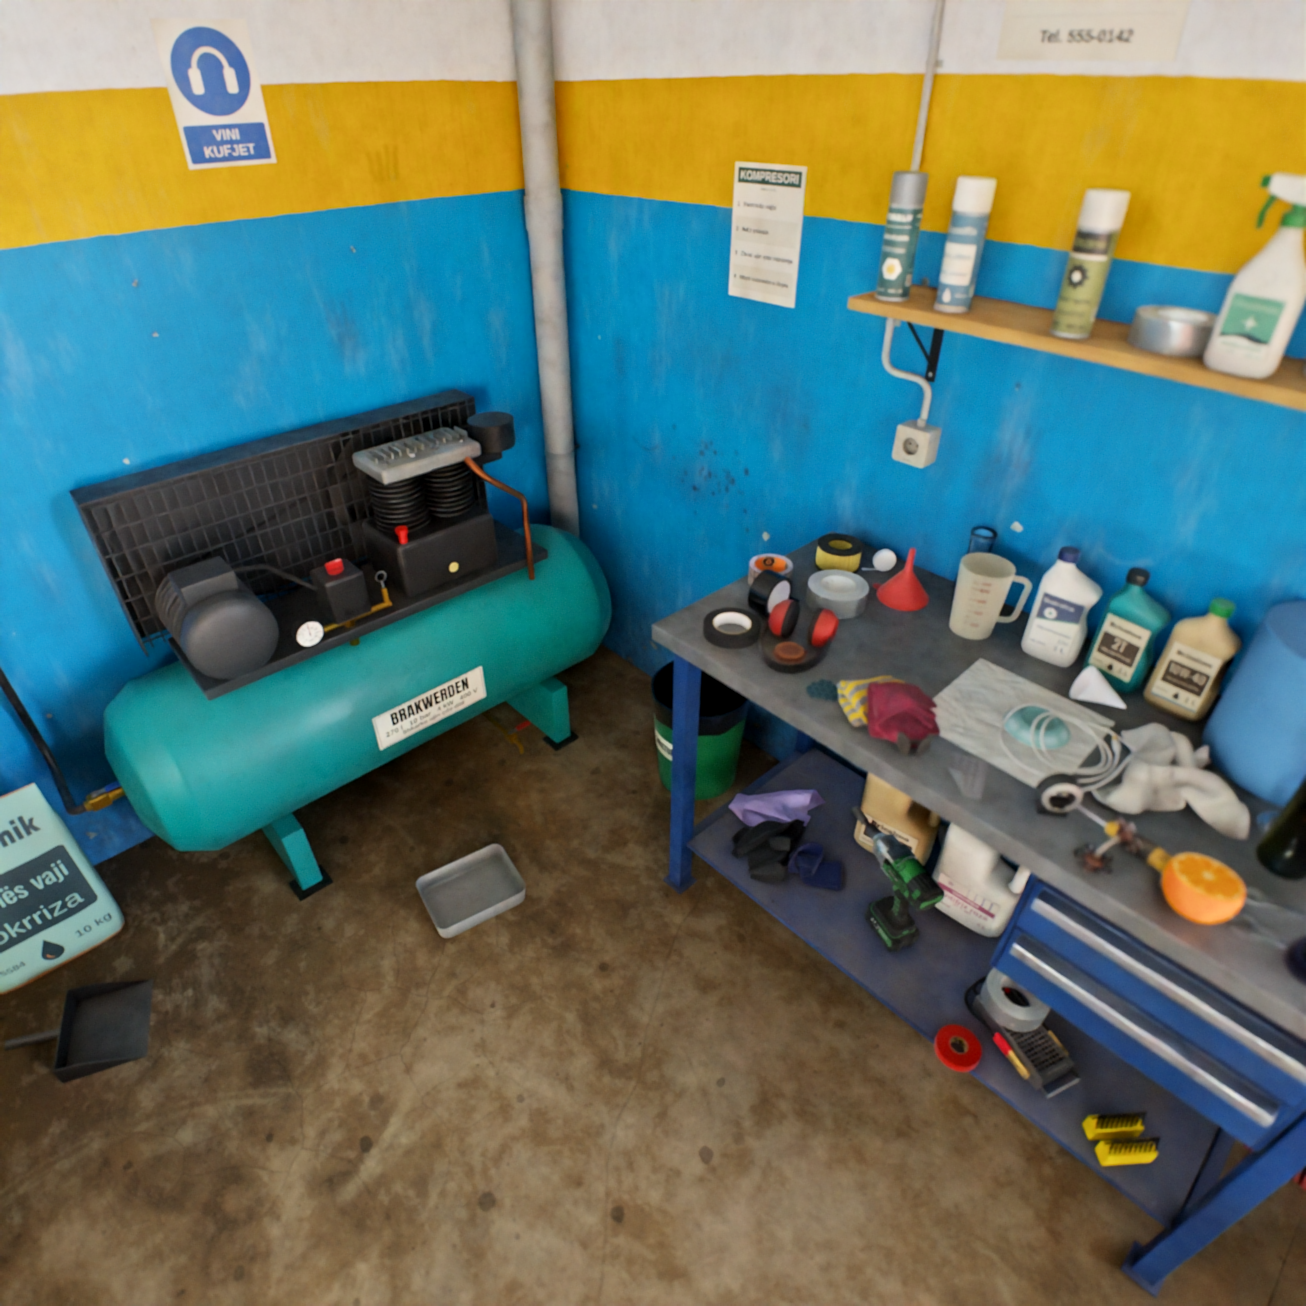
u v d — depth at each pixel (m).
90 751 2.104
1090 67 1.239
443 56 1.947
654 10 1.794
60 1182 1.570
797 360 1.912
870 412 1.821
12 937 1.852
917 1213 1.539
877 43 1.468
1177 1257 1.341
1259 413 1.266
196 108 1.651
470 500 2.176
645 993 1.938
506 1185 1.586
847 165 1.615
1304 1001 0.977
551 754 2.637
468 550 2.178
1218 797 1.218
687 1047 1.826
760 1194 1.572
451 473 2.079
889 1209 1.546
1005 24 1.299
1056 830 1.220
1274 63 1.073
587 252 2.300
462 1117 1.696
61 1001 1.901
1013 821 1.236
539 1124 1.685
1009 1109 1.701
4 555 1.772
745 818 2.158
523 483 2.735
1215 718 1.345
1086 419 1.476
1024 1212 1.535
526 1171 1.608
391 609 2.077
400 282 2.134
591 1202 1.562
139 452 1.877
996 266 1.482
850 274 1.714
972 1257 1.474
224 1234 1.504
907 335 1.675
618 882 2.212
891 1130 1.670
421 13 1.868
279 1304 1.413
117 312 1.722
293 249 1.915
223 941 2.050
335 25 1.758
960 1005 1.710
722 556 2.409
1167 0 1.129
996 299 1.502
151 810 1.801
